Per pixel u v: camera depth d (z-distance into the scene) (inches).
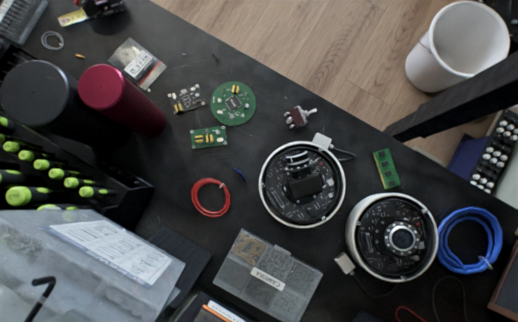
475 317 22.17
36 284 7.33
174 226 22.67
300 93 23.72
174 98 23.50
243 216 22.77
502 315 21.57
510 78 20.47
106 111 16.12
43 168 15.34
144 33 24.11
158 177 23.01
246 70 23.87
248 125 23.44
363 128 23.48
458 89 27.13
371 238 21.43
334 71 55.16
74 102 15.94
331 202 21.66
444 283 22.39
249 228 22.69
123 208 19.21
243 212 22.80
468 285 22.39
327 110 23.60
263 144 23.31
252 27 55.87
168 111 23.51
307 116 23.06
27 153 15.27
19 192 13.63
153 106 20.55
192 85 23.72
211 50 24.01
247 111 23.48
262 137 23.36
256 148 23.27
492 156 46.03
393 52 55.59
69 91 15.47
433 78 49.36
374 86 54.94
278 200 21.60
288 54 55.41
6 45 20.18
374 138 23.41
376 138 23.41
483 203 22.98
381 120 54.33
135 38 24.06
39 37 24.02
